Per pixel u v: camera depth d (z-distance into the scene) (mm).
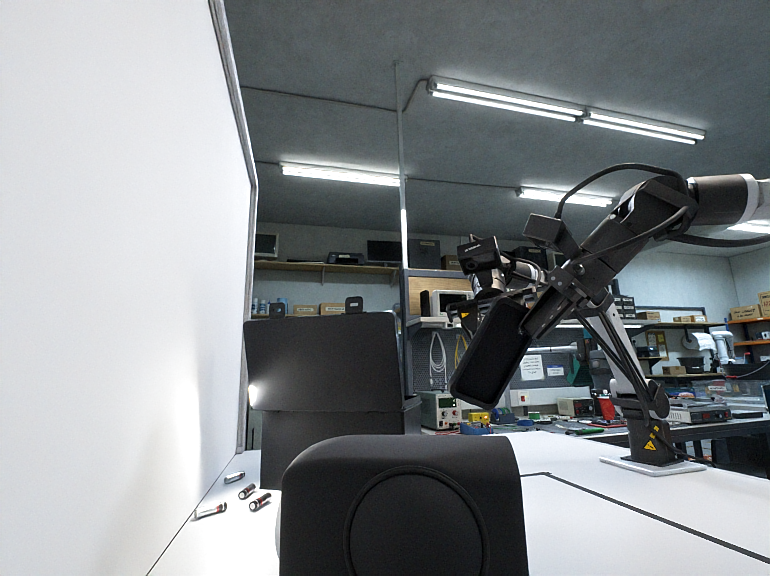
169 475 491
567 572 403
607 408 1841
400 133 2237
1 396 204
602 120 2882
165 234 456
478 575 286
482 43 2215
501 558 293
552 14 2035
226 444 908
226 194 831
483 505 300
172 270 486
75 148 267
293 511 326
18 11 206
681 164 3611
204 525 555
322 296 4752
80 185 275
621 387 852
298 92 2575
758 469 2388
